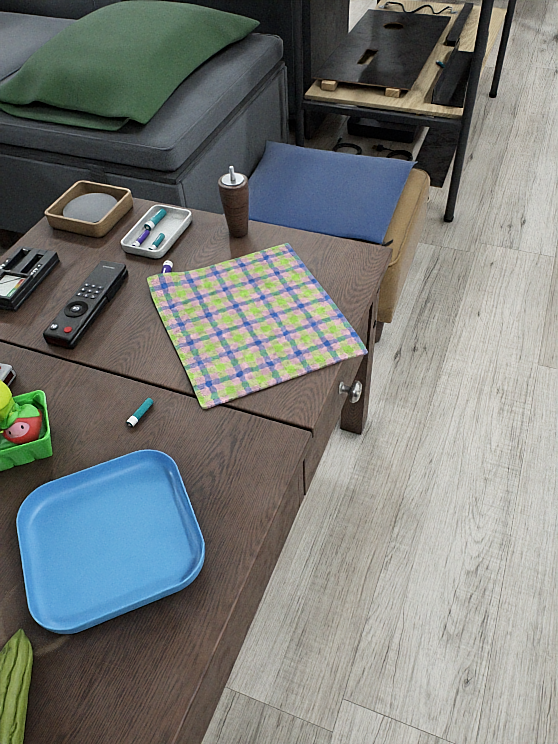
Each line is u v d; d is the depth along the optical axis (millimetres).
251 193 1387
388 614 1023
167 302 899
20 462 716
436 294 1546
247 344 834
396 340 1445
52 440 746
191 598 609
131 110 1265
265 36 1634
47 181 1445
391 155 1996
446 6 2062
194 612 599
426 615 1019
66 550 646
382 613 1024
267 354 820
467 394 1328
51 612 602
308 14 1784
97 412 772
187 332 855
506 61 2457
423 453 1232
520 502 1150
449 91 1628
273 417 756
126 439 742
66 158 1385
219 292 909
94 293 892
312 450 850
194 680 558
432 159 1971
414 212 1351
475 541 1102
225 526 660
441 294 1545
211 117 1375
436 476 1195
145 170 1335
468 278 1581
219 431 744
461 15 1954
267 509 671
